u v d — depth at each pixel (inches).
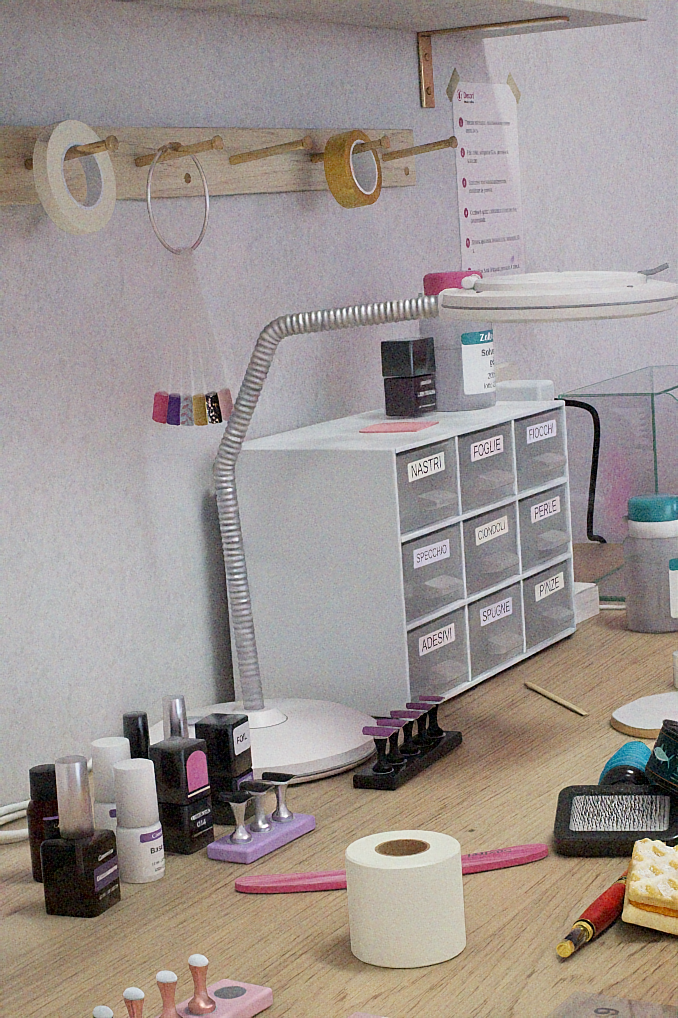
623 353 89.18
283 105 62.75
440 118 72.58
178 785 45.86
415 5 61.36
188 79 57.98
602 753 52.15
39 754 52.23
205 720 48.28
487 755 52.70
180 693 58.06
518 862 43.75
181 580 58.03
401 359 62.18
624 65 88.82
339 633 57.01
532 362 80.24
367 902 38.35
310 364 64.48
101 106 54.24
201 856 45.92
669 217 94.26
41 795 44.53
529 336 79.94
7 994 38.34
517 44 78.53
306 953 39.43
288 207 63.11
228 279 60.05
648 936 39.09
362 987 37.51
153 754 46.12
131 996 34.42
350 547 56.35
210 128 58.06
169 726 49.58
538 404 64.37
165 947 40.28
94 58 53.92
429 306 50.97
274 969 38.71
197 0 55.88
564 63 82.75
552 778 50.21
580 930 38.56
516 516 62.25
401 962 38.24
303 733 52.48
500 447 61.07
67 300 53.02
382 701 56.65
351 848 39.23
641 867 39.67
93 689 54.29
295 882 43.09
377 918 38.27
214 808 48.22
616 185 88.15
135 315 55.79
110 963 39.61
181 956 39.73
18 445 51.28
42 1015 37.20
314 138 63.39
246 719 48.43
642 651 63.43
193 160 55.02
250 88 61.00
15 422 51.15
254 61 61.18
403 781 50.46
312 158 63.13
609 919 39.45
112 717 55.09
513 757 52.35
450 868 38.40
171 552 57.55
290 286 63.29
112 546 54.98
